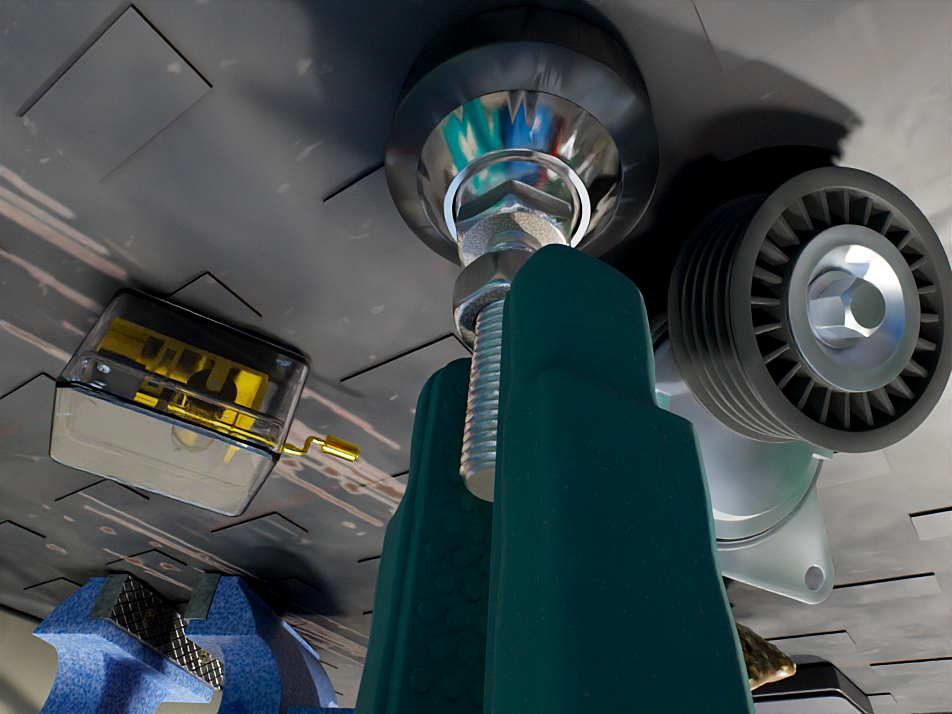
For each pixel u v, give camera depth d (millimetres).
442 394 109
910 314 137
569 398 69
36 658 460
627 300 93
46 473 304
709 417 148
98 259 198
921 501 252
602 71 122
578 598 55
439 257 184
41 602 446
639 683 53
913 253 144
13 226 191
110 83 153
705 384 143
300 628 431
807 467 155
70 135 164
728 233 138
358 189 168
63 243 194
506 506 69
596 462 66
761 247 131
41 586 418
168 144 165
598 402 71
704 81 140
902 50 132
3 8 143
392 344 214
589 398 71
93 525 343
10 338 231
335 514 307
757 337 135
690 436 76
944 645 353
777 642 369
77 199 181
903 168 151
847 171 136
